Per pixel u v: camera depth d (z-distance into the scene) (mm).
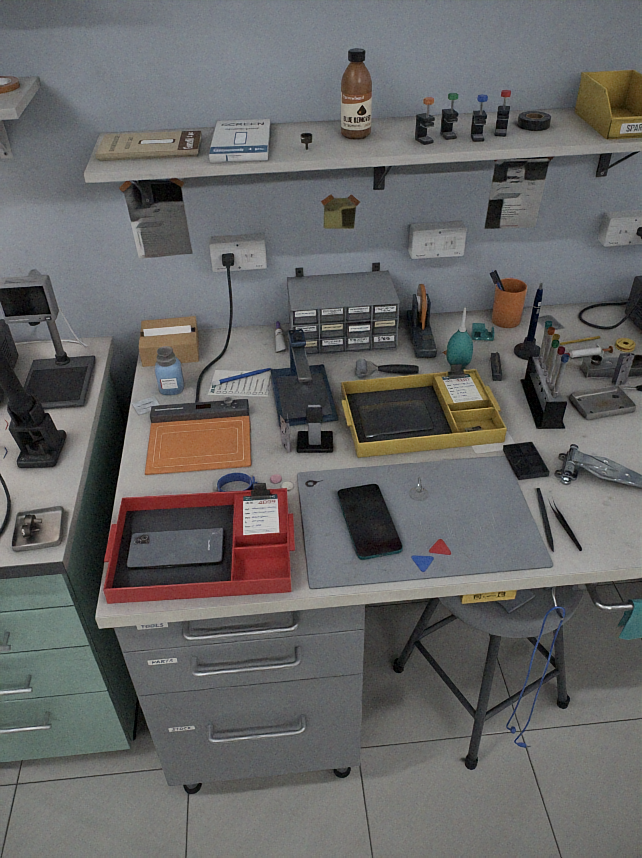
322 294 1631
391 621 2032
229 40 1369
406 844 1593
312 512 1287
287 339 1717
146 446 1436
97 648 1469
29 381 1589
